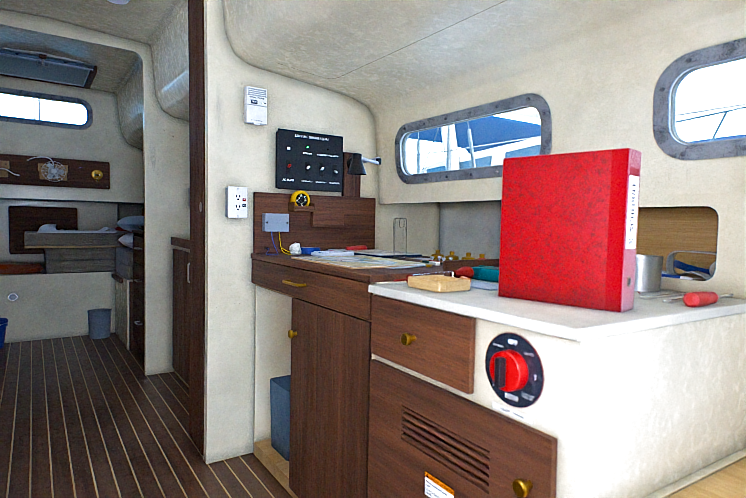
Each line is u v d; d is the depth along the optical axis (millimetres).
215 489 1805
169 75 2688
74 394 2738
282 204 2069
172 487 1817
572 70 1468
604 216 950
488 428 938
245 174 2000
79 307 4042
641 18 1268
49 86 3939
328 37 1636
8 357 3428
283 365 2118
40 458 2029
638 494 908
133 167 4283
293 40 1692
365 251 2097
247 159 2001
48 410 2517
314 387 1576
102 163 4142
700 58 1196
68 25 2758
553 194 1016
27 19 2662
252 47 1839
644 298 1118
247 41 1823
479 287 1235
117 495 1766
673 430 965
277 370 2104
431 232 2546
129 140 4134
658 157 1299
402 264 1572
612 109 1383
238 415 2044
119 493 1777
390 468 1201
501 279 1100
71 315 4016
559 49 1468
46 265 3932
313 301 1574
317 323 1554
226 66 1936
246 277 2027
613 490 864
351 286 1382
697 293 1029
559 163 1006
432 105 1978
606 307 952
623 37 1328
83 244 4006
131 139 4064
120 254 3915
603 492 848
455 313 1027
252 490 1801
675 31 1237
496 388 935
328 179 2150
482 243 2359
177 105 2817
